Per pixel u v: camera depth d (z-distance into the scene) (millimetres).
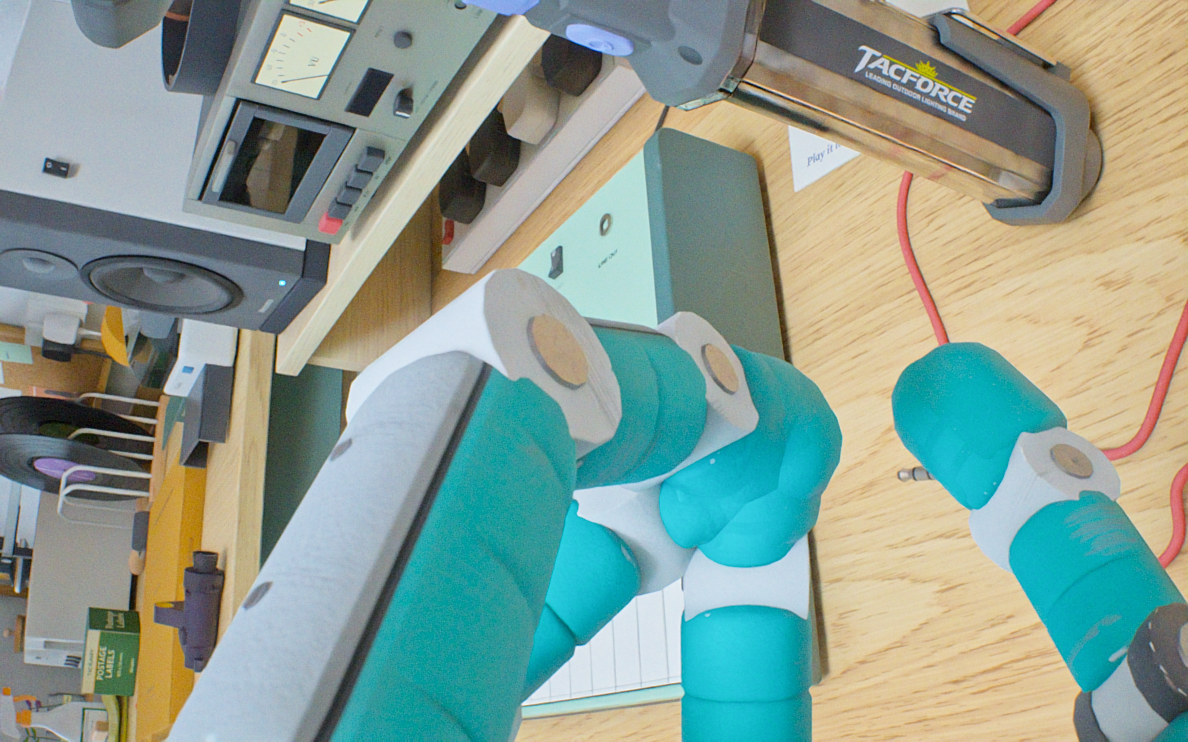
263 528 926
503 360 76
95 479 1499
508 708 58
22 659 2759
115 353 1177
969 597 377
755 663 122
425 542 59
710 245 492
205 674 54
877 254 455
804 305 495
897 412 145
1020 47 331
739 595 125
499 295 81
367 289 945
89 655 1427
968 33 317
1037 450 128
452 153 610
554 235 598
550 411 76
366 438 69
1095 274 350
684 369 103
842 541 444
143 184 706
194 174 613
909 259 431
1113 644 108
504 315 80
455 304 82
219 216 659
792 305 503
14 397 1359
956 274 411
